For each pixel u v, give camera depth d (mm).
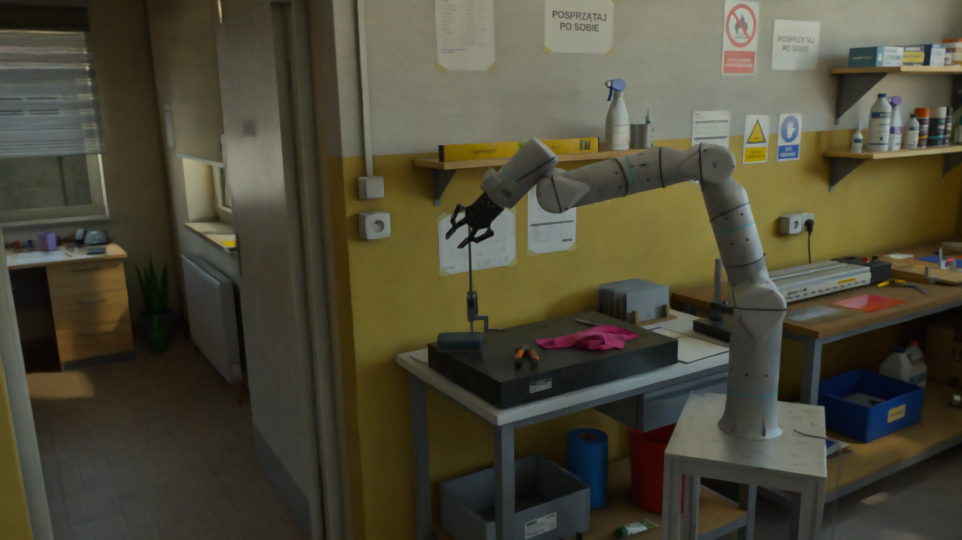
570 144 2500
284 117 2461
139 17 5201
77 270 4635
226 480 3344
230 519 3028
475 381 2082
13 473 1962
